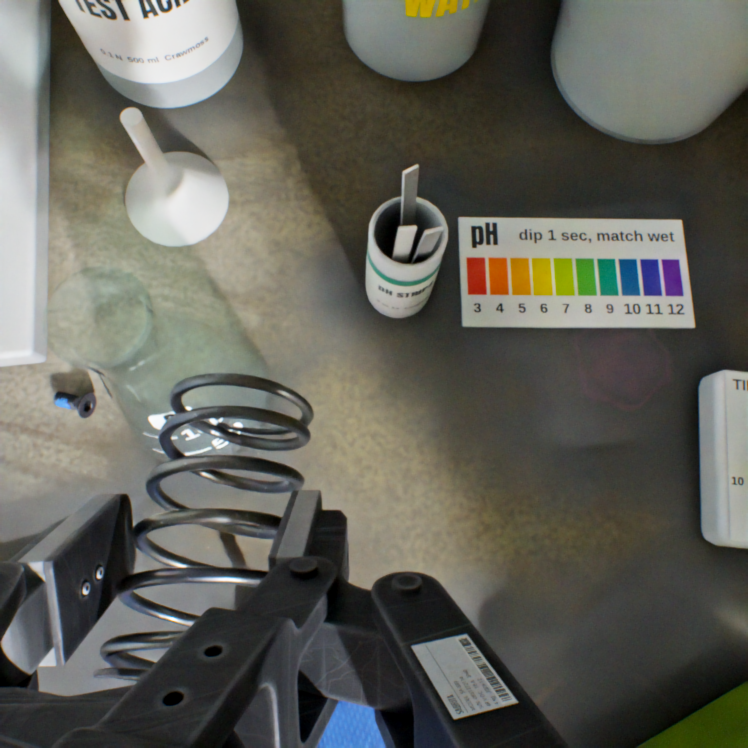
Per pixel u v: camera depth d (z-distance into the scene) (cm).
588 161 31.7
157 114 31.4
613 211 31.1
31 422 27.7
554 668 26.1
